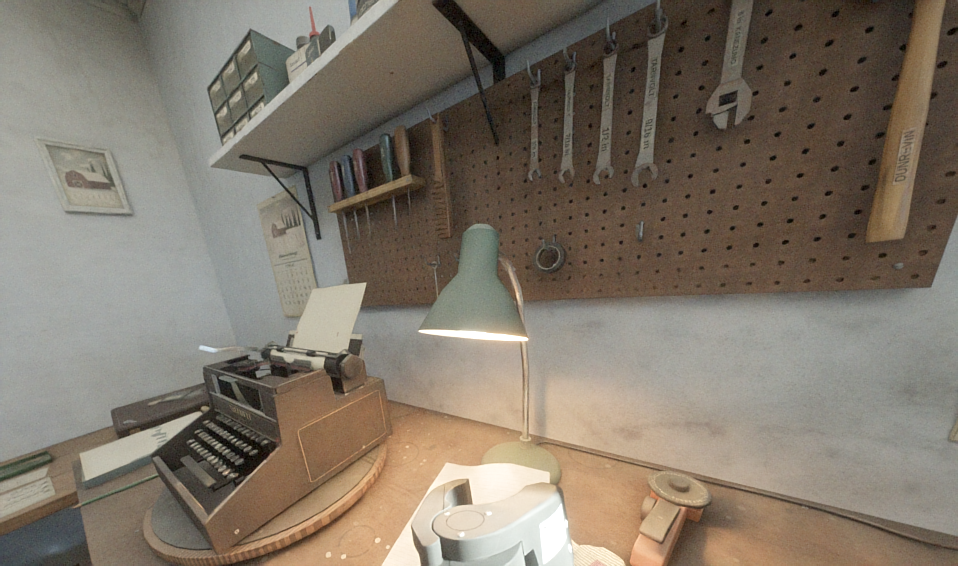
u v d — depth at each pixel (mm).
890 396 380
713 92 360
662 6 383
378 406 636
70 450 1129
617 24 412
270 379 507
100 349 1279
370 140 741
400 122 678
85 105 1187
